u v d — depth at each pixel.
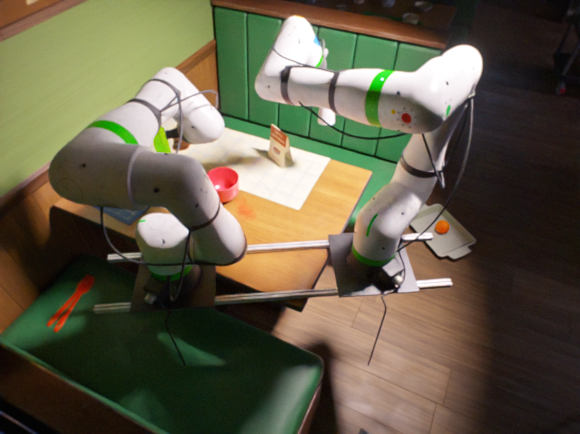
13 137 1.369
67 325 1.534
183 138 1.268
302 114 2.210
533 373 1.868
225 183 1.611
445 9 2.786
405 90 0.853
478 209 2.556
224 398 1.355
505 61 3.817
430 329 2.015
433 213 2.514
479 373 1.869
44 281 1.672
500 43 4.062
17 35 1.277
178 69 1.984
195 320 1.548
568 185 2.696
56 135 1.514
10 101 1.322
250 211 1.536
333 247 1.387
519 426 1.719
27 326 1.534
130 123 0.859
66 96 1.501
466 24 3.250
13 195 1.413
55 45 1.400
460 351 1.939
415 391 1.817
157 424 1.307
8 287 1.528
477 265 2.270
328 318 2.058
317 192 1.603
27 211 1.499
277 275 1.344
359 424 1.727
